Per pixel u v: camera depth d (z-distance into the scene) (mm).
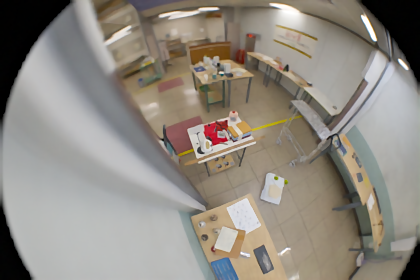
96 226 160
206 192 1910
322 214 1576
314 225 1518
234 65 2354
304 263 1243
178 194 641
